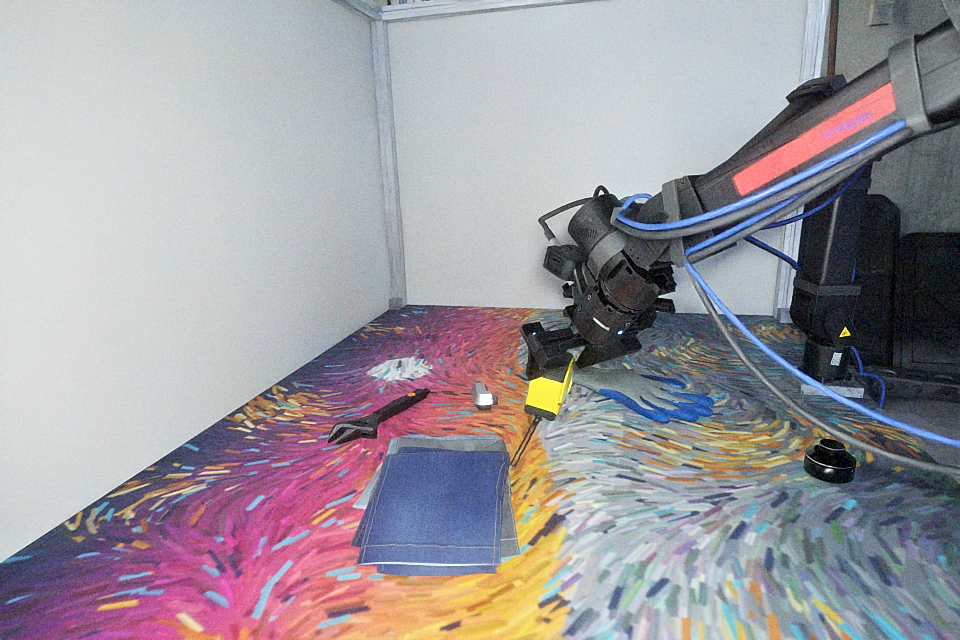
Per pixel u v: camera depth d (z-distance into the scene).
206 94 0.781
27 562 0.537
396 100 1.335
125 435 0.670
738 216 0.372
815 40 1.076
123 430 0.667
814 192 0.370
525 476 0.652
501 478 0.587
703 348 1.060
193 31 0.753
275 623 0.454
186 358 0.761
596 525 0.561
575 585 0.483
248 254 0.881
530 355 0.631
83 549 0.553
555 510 0.587
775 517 0.563
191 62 0.752
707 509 0.580
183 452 0.738
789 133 0.394
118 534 0.574
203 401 0.795
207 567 0.522
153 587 0.499
